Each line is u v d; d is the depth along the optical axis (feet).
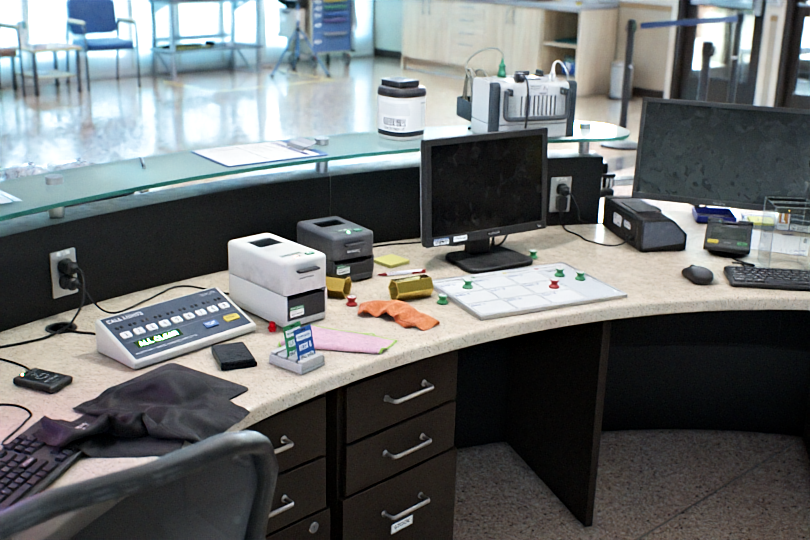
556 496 10.970
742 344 12.161
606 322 9.763
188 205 9.298
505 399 11.933
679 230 10.596
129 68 38.264
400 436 8.439
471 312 8.792
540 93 10.558
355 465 8.133
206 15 39.898
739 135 10.691
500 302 9.015
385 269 9.884
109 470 6.196
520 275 9.717
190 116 31.017
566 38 37.559
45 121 29.767
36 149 26.249
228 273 9.660
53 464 6.107
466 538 10.181
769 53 32.884
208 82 37.380
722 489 11.184
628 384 12.258
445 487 9.026
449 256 10.139
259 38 39.740
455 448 8.997
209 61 40.475
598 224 11.551
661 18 35.406
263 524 5.264
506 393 11.913
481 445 12.001
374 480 8.337
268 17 41.820
